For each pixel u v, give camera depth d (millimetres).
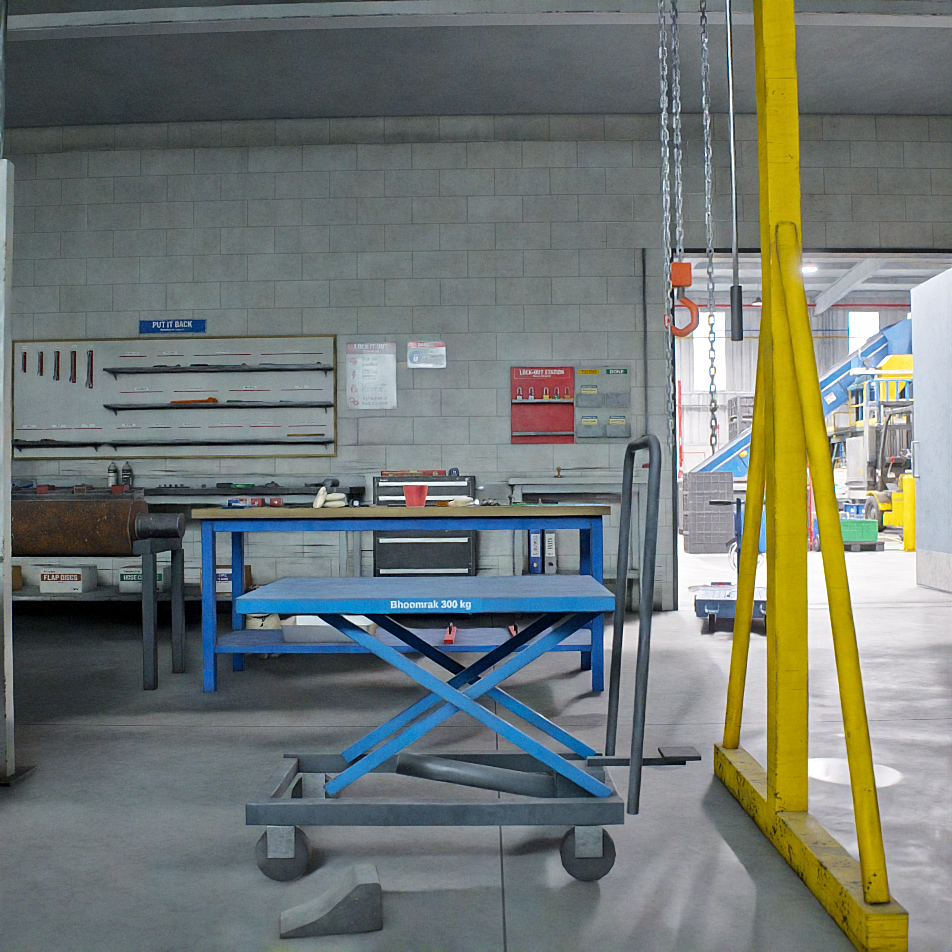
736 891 2009
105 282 6865
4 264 2836
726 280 30894
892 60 5914
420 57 5905
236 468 6831
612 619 6333
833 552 1957
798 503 2254
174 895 2009
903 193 6794
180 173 6869
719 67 6056
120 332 6857
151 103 6529
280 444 6805
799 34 5587
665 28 5531
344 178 6851
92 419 6826
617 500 6790
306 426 6804
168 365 6824
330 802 2090
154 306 6857
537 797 2277
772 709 2277
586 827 2065
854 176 6801
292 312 6842
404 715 2432
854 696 1849
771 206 2265
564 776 2242
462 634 4421
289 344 6814
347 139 6855
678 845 2284
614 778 2834
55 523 4241
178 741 3286
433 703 2432
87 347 6835
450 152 6843
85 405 6829
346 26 4780
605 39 5675
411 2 4672
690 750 2294
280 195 6856
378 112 6778
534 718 2451
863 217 6795
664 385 6797
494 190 6835
